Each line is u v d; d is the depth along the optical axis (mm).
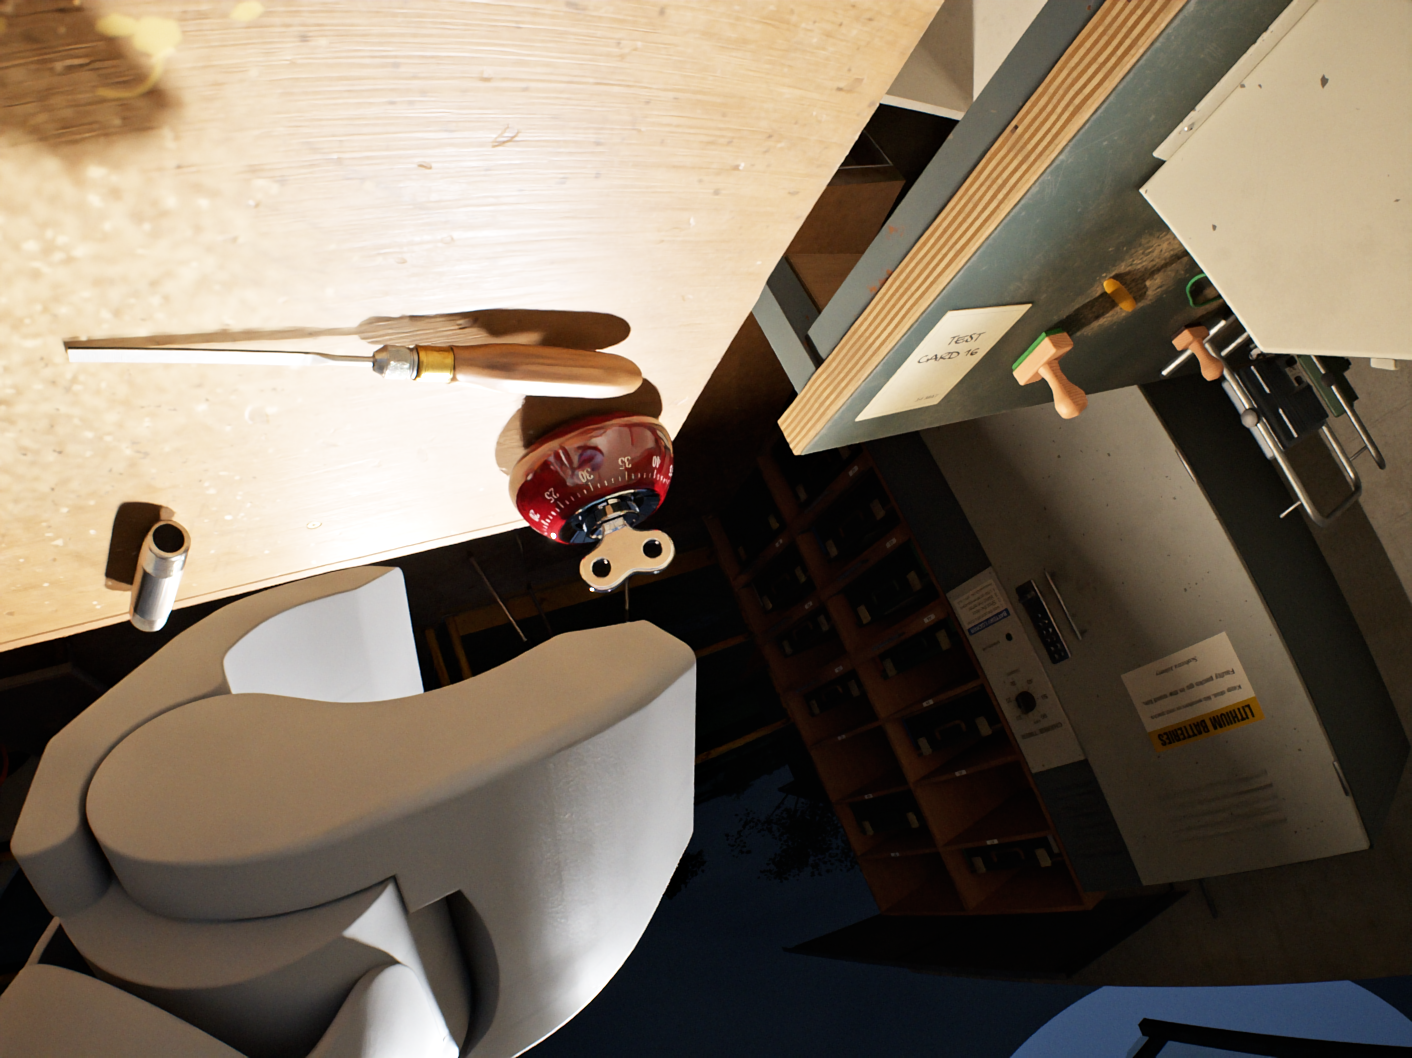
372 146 163
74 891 73
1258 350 1100
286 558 334
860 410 597
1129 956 2054
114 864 75
